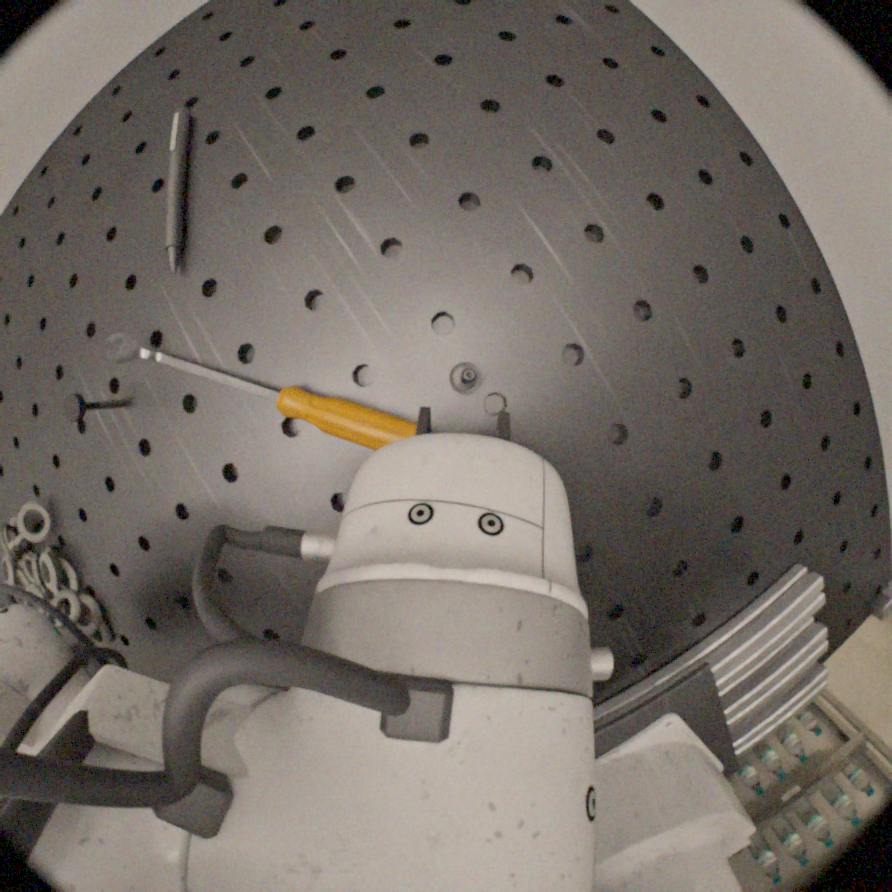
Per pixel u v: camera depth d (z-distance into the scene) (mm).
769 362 195
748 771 839
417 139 194
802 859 415
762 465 205
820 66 83
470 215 194
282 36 175
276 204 198
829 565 212
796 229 177
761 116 150
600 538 217
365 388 211
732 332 194
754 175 174
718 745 200
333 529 224
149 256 205
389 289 203
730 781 916
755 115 153
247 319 209
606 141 190
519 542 96
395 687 55
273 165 194
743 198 179
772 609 198
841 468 200
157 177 196
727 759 203
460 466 110
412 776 51
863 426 194
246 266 204
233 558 232
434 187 193
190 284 207
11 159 166
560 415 208
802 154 141
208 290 215
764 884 455
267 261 203
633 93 173
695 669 195
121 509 233
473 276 200
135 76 180
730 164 175
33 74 117
